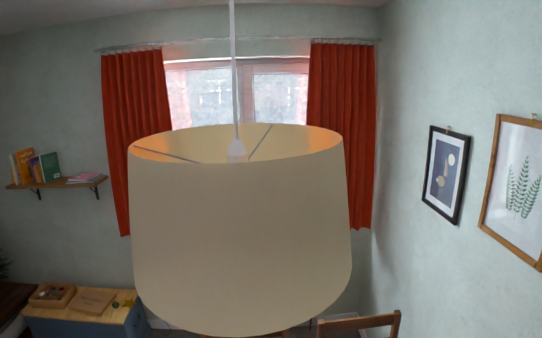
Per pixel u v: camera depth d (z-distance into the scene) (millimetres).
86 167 1896
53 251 2069
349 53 1685
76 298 1935
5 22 1361
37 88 1715
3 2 1080
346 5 1700
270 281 300
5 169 1856
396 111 1604
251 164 278
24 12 1260
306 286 320
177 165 279
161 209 295
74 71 1708
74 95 1752
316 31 1740
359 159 1894
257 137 570
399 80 1535
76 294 2020
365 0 1572
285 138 552
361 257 2213
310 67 1719
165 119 1775
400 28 1454
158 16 1657
